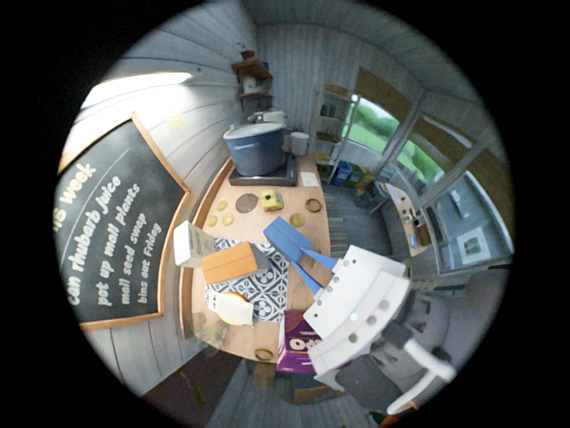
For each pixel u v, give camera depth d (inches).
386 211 52.08
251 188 19.82
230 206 17.80
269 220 16.58
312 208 17.76
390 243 48.57
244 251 7.00
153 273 4.26
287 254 8.49
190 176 11.50
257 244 14.69
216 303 8.99
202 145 11.87
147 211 4.51
